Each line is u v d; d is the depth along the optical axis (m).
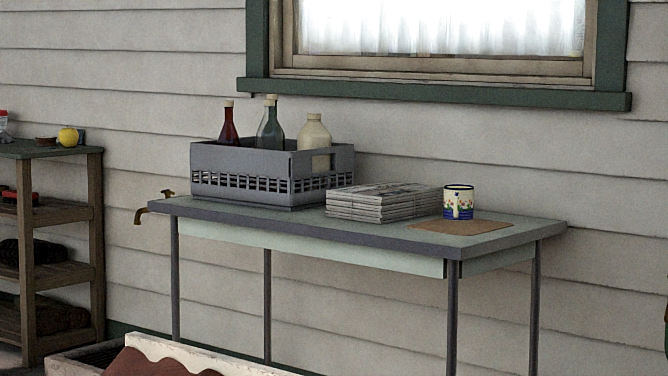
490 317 3.211
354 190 3.009
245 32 3.727
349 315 3.561
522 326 3.160
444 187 2.963
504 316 3.181
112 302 4.333
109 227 4.297
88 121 4.306
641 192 2.885
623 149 2.900
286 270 3.714
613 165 2.919
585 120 2.968
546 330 3.112
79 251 4.439
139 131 4.116
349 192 2.970
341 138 3.503
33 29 4.479
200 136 3.910
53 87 4.445
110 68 4.197
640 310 2.919
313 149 3.140
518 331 3.169
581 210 2.994
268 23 3.673
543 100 2.991
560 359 3.085
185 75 3.935
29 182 4.018
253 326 3.852
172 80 3.979
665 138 2.828
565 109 3.006
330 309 3.612
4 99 4.659
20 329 4.298
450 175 3.260
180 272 4.064
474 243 2.642
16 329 4.297
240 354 3.908
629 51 2.858
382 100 3.399
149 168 4.104
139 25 4.068
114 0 4.135
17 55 4.573
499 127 3.137
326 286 3.622
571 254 3.029
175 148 4.013
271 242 3.034
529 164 3.077
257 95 3.733
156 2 3.987
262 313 3.805
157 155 4.075
